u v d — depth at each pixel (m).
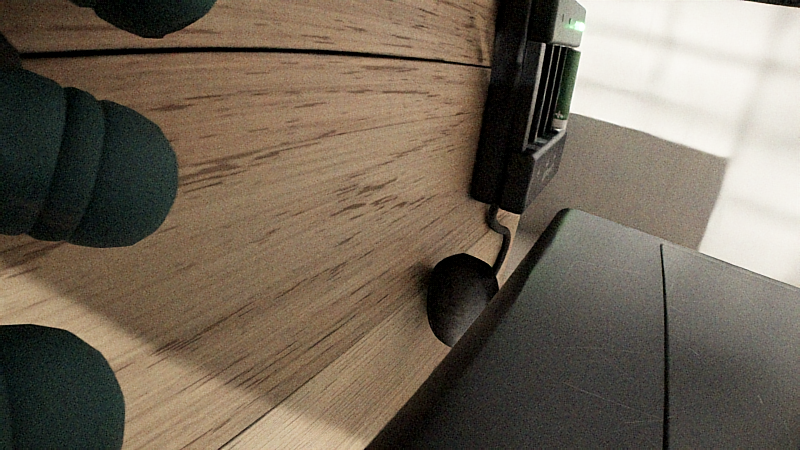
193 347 0.089
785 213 0.376
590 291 0.068
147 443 0.083
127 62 0.057
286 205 0.101
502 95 0.187
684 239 0.450
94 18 0.050
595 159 0.489
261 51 0.082
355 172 0.122
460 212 0.214
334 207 0.119
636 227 0.482
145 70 0.060
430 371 0.272
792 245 0.378
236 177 0.085
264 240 0.099
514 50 0.176
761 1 0.138
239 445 0.115
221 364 0.098
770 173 0.375
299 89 0.092
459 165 0.192
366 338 0.167
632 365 0.050
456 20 0.144
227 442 0.111
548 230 0.093
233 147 0.082
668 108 0.423
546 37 0.166
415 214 0.167
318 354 0.138
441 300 0.203
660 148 0.441
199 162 0.076
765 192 0.383
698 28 0.378
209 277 0.087
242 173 0.086
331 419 0.164
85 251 0.061
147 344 0.077
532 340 0.054
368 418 0.202
